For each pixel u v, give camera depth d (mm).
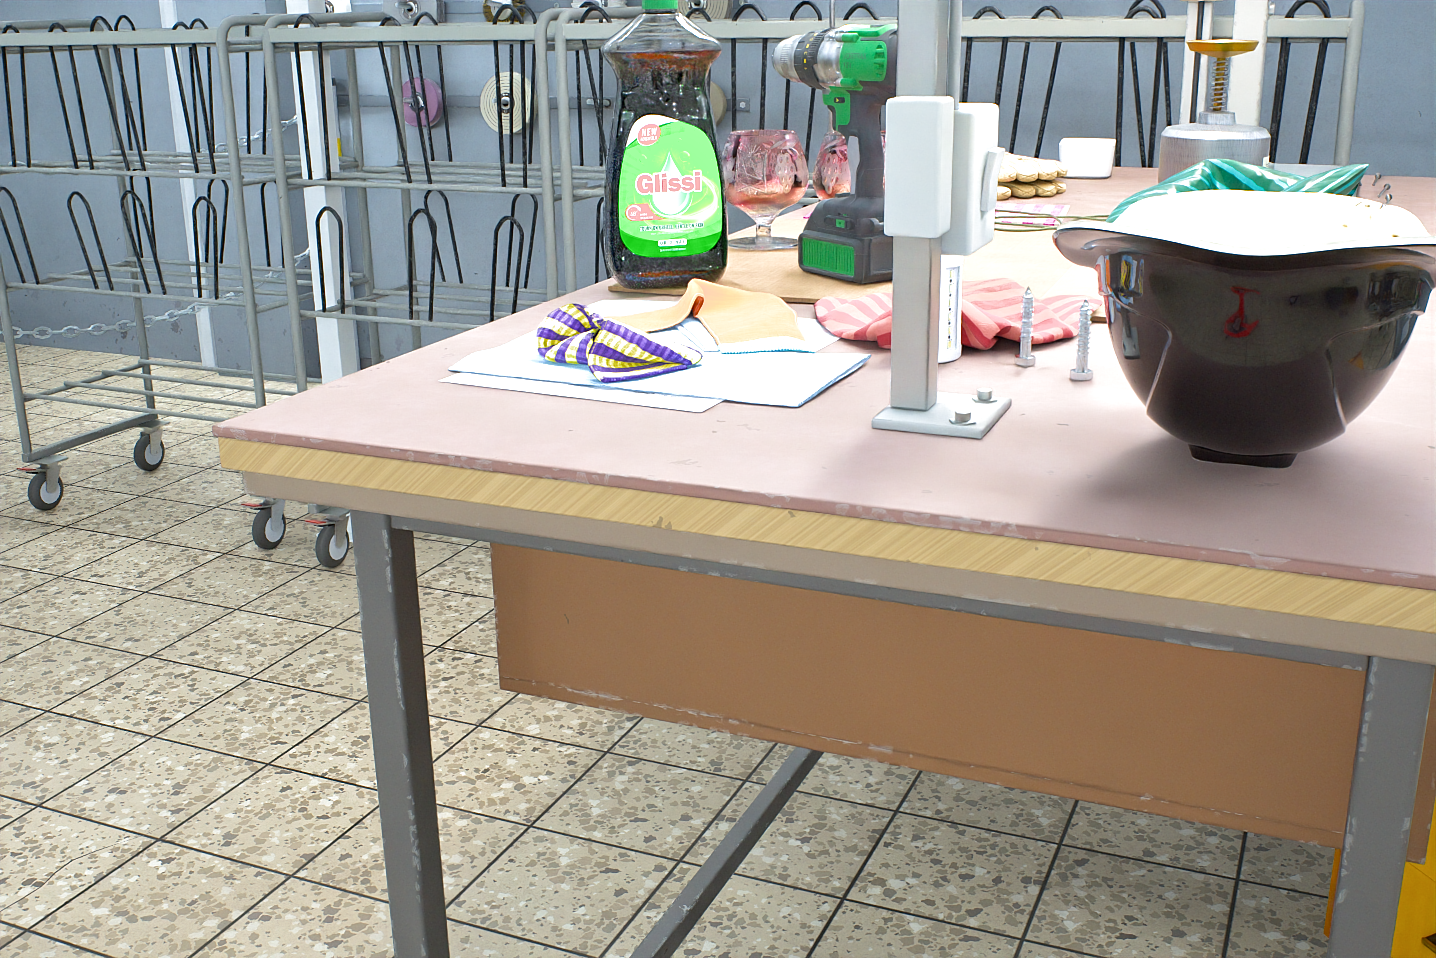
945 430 895
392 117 4583
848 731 1045
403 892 1110
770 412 953
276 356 4879
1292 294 719
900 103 847
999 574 758
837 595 1017
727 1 3984
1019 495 787
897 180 861
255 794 2322
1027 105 3798
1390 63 3432
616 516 842
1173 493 786
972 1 3778
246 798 2310
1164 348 768
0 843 2189
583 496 847
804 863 2115
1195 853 2120
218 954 1926
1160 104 3666
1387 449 856
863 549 785
